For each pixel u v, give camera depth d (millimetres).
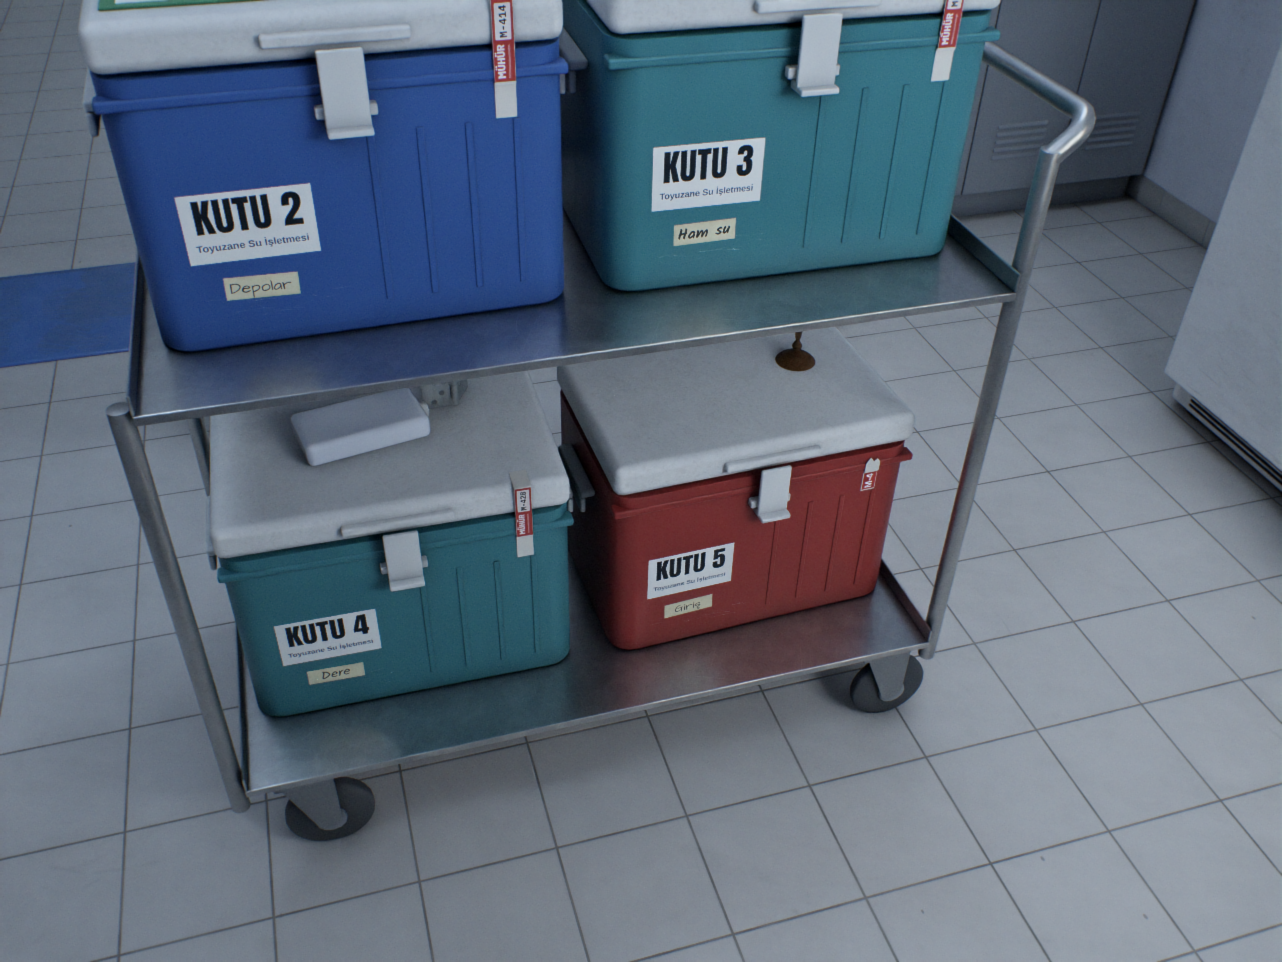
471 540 1524
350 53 1099
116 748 1827
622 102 1238
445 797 1770
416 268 1274
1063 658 2026
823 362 1744
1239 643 2064
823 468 1643
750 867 1687
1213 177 3203
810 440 1604
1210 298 2399
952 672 1994
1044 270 3148
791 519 1684
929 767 1835
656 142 1270
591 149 1338
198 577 2134
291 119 1138
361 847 1698
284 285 1238
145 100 1085
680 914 1626
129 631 2024
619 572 1648
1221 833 1751
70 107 3895
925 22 1272
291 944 1577
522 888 1652
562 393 1752
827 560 1764
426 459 1535
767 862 1694
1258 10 2965
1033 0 2992
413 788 1781
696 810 1762
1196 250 3262
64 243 3139
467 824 1733
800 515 1685
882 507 1734
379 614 1560
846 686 1963
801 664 1730
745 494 1623
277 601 1498
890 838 1731
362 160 1184
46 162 3545
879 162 1363
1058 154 1307
